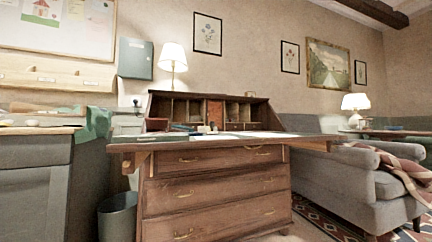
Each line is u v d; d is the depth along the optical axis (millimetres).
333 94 1999
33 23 943
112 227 737
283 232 916
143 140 368
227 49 1456
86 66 1025
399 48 2421
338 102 2025
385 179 811
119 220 749
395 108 2451
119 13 1136
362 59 2327
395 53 2463
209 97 1045
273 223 878
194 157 734
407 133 1140
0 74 821
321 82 1903
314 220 1072
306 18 1919
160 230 655
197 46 1330
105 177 944
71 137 625
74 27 1019
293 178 1209
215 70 1392
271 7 1712
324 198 960
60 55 981
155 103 1028
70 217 626
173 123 985
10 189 554
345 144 1167
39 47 945
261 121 1247
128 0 1166
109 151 328
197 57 1337
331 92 1987
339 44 2137
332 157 896
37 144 585
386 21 2223
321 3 2035
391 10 2128
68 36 1003
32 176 573
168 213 677
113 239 738
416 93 2241
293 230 977
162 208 665
